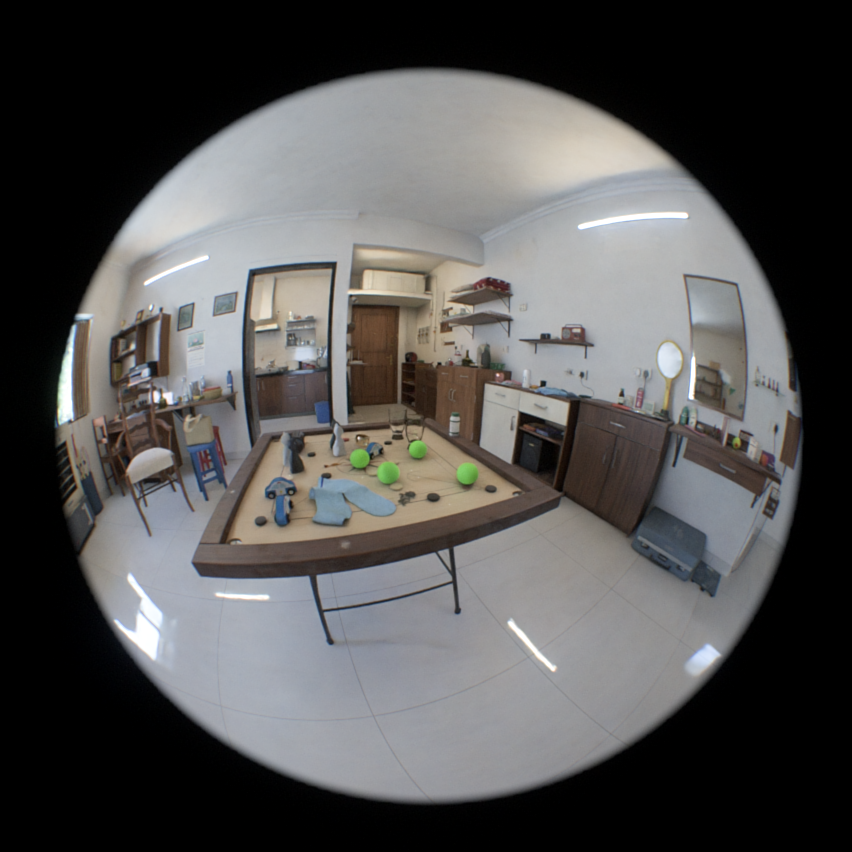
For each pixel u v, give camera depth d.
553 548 1.206
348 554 0.373
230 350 1.837
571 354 1.823
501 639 0.695
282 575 0.329
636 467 1.129
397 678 0.530
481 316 2.397
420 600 0.915
